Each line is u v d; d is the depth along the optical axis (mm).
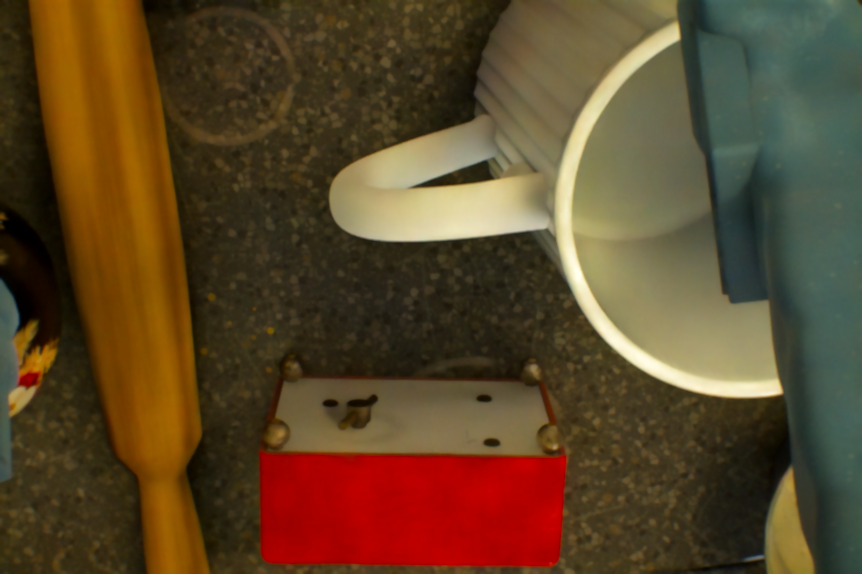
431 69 473
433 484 436
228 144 479
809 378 119
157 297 456
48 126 442
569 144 290
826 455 113
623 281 405
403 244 491
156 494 485
